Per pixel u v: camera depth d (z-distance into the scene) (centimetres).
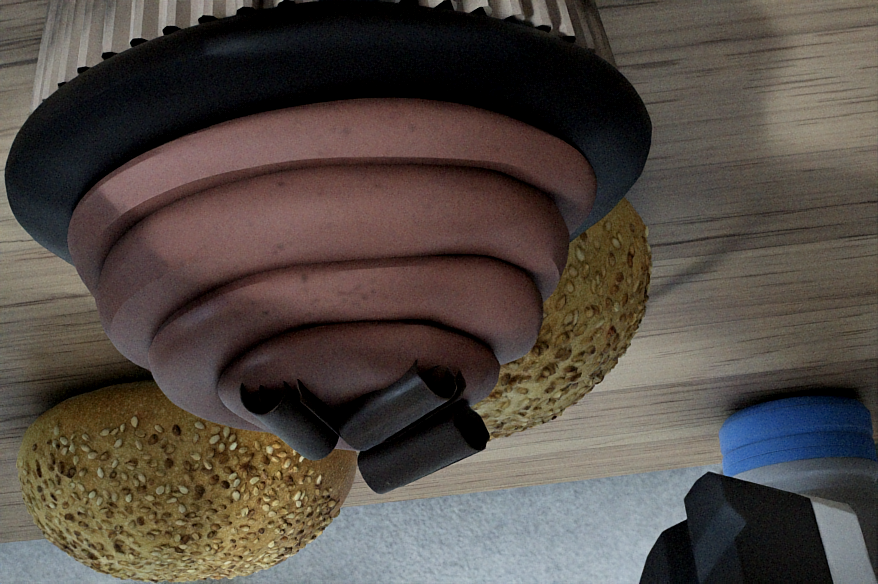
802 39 23.7
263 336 16.2
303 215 15.4
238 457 34.8
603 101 16.7
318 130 15.4
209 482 34.7
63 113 15.7
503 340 17.2
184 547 35.4
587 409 41.7
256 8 15.3
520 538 49.9
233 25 15.1
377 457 17.6
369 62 15.4
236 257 15.7
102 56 15.9
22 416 37.5
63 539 36.0
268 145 15.4
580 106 16.6
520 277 16.8
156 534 35.0
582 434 44.0
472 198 15.9
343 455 37.1
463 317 16.6
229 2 15.6
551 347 26.0
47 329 32.2
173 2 15.6
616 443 45.3
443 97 15.9
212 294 16.0
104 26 16.0
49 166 16.3
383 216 15.5
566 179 17.0
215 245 15.6
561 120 16.7
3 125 23.7
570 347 26.2
